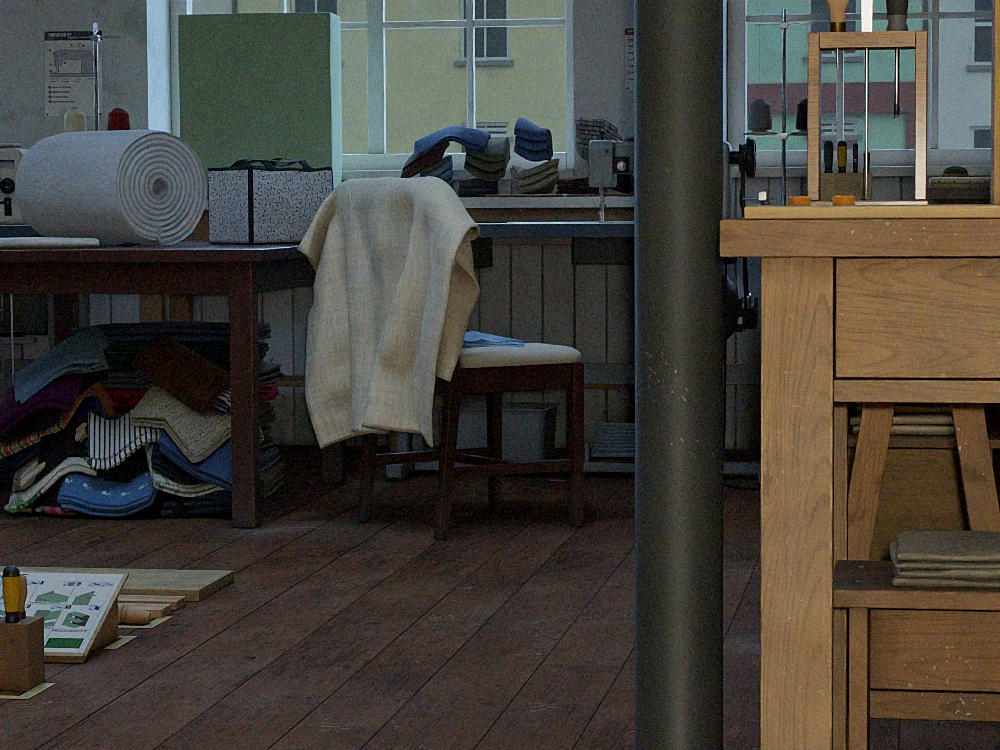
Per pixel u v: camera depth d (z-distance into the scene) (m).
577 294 8.462
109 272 6.503
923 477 5.258
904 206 2.366
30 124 8.735
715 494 3.056
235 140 8.342
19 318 8.151
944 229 2.347
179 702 4.257
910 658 2.819
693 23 2.998
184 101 8.353
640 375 3.056
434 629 4.957
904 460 5.262
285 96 8.312
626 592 5.405
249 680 4.445
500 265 8.498
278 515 6.746
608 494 7.172
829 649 2.422
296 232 7.109
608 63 8.388
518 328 8.503
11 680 4.364
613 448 7.562
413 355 6.218
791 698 2.432
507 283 8.498
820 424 2.408
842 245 2.364
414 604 5.263
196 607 5.243
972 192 7.761
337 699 4.273
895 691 3.136
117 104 8.678
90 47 8.678
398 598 5.342
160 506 6.713
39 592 4.834
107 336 7.149
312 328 6.565
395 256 6.308
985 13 8.458
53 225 7.172
